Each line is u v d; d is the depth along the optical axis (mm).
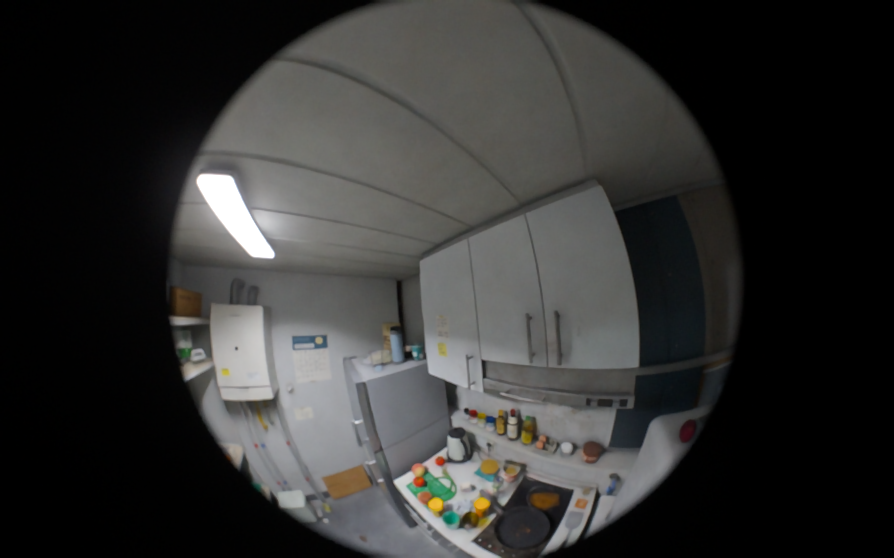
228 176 122
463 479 537
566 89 143
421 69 129
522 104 191
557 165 340
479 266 665
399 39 74
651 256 397
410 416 776
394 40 74
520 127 243
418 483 480
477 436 804
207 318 333
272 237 464
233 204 179
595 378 341
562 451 469
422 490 457
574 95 150
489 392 917
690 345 232
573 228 409
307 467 541
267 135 128
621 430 358
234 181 145
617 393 283
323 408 884
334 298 1198
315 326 1035
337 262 937
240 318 509
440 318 824
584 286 384
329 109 150
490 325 609
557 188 439
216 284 461
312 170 265
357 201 426
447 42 89
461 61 120
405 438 709
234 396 325
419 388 873
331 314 1154
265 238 411
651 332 379
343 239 650
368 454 689
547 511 235
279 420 555
